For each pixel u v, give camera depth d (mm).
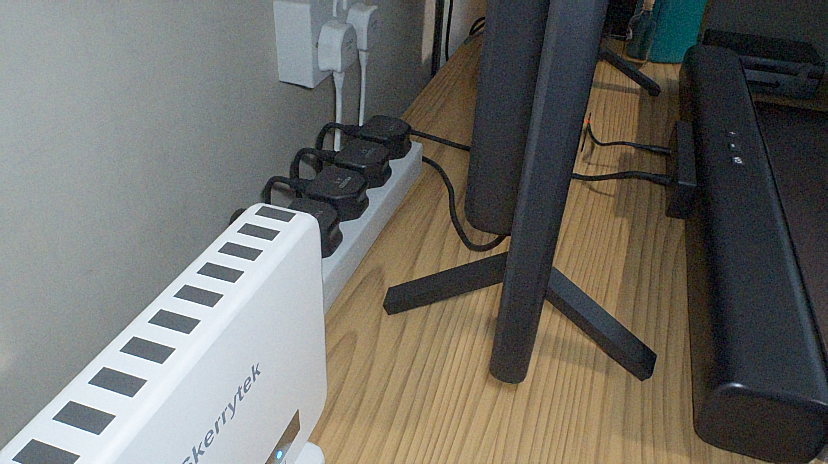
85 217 445
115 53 438
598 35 247
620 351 437
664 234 595
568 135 271
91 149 436
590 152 724
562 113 266
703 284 458
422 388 429
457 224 581
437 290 462
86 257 454
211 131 570
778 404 362
